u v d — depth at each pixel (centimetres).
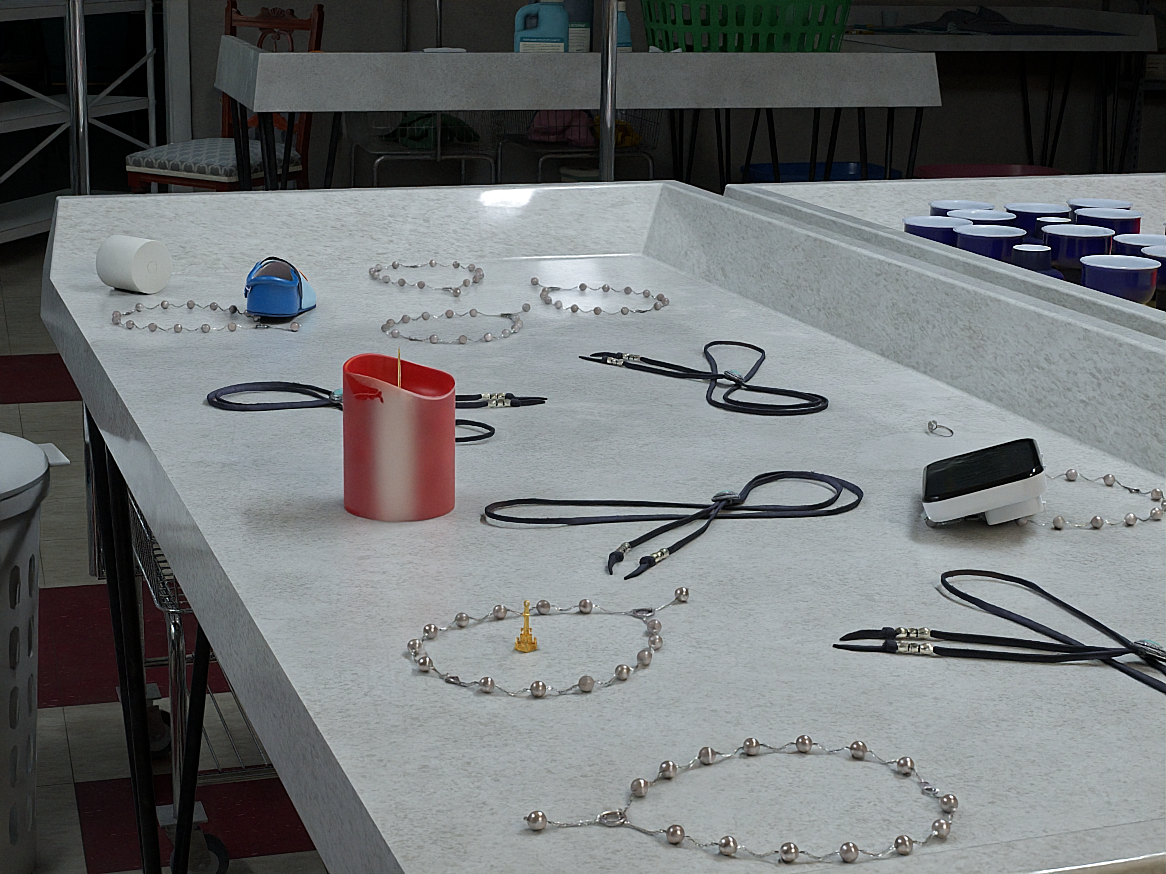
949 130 881.0
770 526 135.9
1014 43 793.6
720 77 527.0
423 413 134.0
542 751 98.5
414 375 140.1
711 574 125.7
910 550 131.2
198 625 238.4
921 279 188.3
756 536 133.6
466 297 215.3
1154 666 111.2
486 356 186.6
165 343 189.6
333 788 97.6
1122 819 92.2
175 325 194.2
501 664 109.9
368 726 101.1
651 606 119.6
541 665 109.8
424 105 505.7
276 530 132.9
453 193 238.7
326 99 498.6
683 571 126.1
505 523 135.4
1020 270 189.7
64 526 420.0
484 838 89.1
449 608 118.6
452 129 757.9
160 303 208.8
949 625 117.3
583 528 134.6
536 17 560.9
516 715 102.9
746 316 207.9
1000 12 865.7
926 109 875.5
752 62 529.0
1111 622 118.4
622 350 190.3
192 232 227.9
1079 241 223.4
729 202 231.7
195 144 681.1
